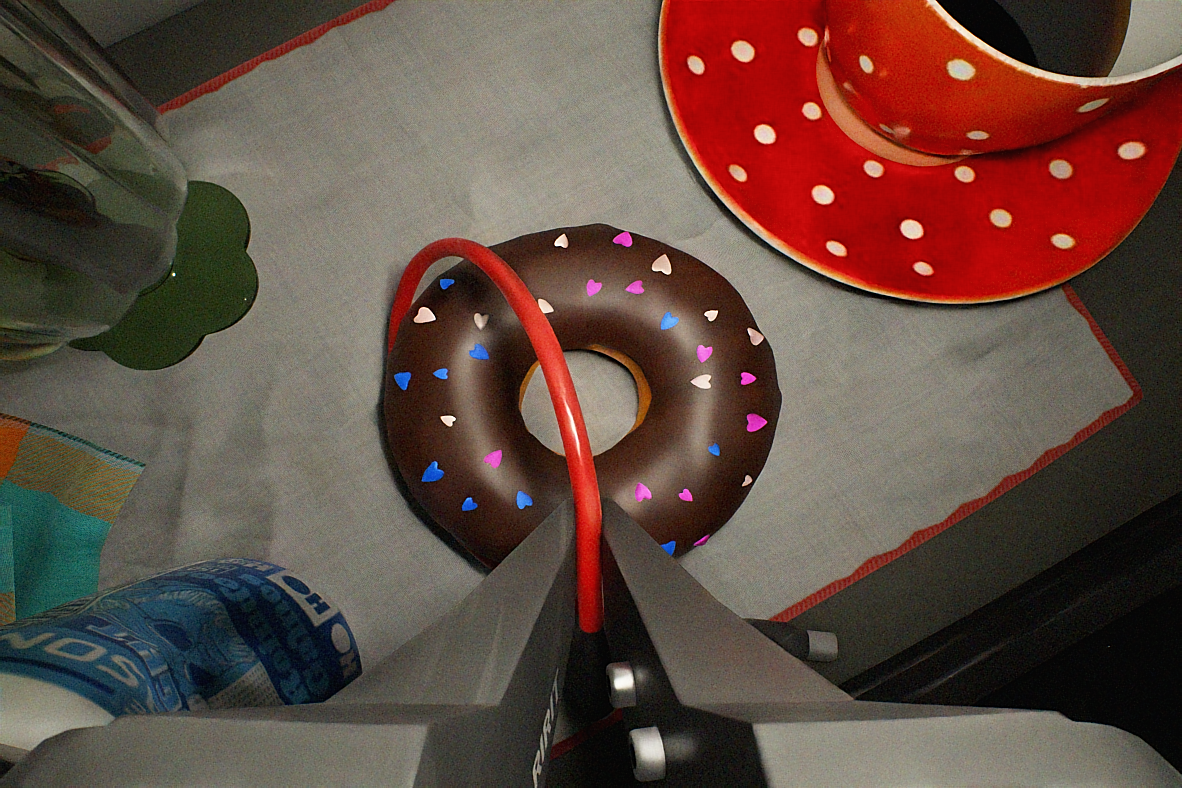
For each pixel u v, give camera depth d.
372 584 0.202
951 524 0.213
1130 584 0.188
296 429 0.204
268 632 0.166
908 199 0.209
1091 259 0.198
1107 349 0.221
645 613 0.085
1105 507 0.217
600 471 0.174
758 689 0.070
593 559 0.116
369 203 0.210
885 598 0.211
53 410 0.200
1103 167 0.209
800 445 0.212
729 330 0.175
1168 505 0.212
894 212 0.208
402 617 0.201
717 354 0.174
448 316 0.171
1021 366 0.218
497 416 0.173
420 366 0.171
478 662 0.075
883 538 0.211
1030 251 0.204
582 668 0.132
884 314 0.217
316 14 0.216
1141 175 0.205
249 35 0.214
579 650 0.130
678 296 0.175
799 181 0.206
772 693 0.070
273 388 0.205
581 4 0.220
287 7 0.216
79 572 0.191
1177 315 0.224
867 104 0.184
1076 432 0.218
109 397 0.201
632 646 0.092
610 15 0.220
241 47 0.214
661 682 0.076
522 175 0.213
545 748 0.094
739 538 0.209
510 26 0.218
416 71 0.215
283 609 0.173
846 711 0.057
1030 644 0.185
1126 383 0.220
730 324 0.175
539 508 0.169
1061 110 0.152
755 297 0.215
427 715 0.056
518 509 0.168
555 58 0.218
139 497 0.200
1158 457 0.220
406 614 0.201
